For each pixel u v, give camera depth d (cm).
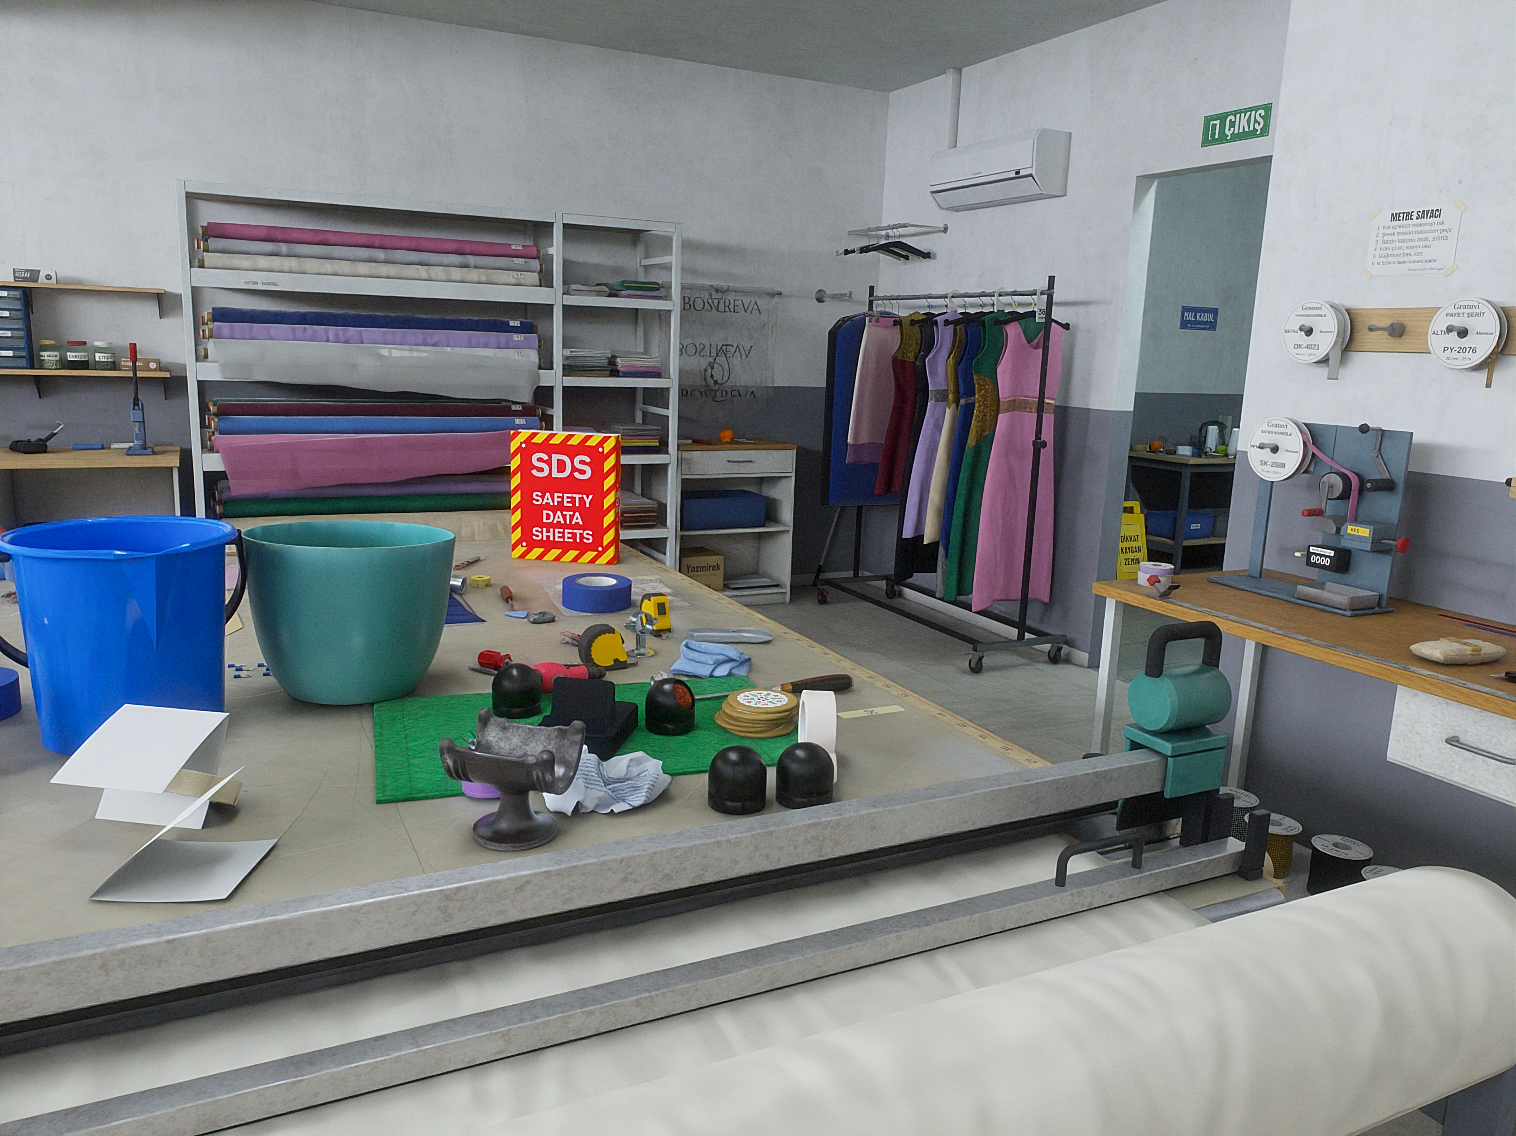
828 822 98.4
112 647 135.3
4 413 478.6
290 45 499.8
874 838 101.1
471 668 178.9
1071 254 513.0
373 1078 78.4
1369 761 270.4
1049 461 507.4
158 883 107.5
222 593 147.3
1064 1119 60.2
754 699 155.9
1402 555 260.1
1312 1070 68.4
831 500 602.0
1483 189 239.2
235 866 110.8
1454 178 244.6
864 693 174.9
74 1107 72.4
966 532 513.5
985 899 104.3
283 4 495.5
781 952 93.9
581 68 558.3
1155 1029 65.2
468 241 511.8
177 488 467.4
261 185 505.3
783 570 627.0
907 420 563.9
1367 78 261.2
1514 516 237.3
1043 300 531.6
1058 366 498.6
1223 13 431.3
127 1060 81.4
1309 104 275.0
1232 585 266.9
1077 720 443.8
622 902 98.6
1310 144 275.3
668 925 102.7
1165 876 112.1
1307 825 286.9
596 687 145.9
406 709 158.5
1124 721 444.7
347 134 517.0
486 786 128.6
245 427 478.9
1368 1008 71.5
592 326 586.3
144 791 113.0
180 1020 86.2
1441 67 245.8
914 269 624.9
